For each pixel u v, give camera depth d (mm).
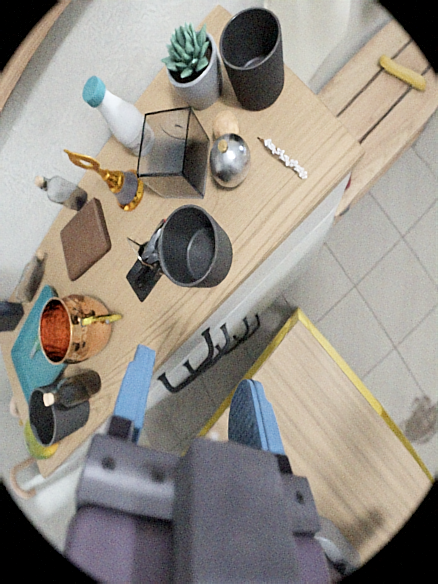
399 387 1033
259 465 73
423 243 1034
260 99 330
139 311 405
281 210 336
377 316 1089
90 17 304
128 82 419
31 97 325
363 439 344
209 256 361
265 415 129
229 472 68
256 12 287
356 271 1133
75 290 460
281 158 328
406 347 1035
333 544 306
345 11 498
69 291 466
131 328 409
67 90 358
